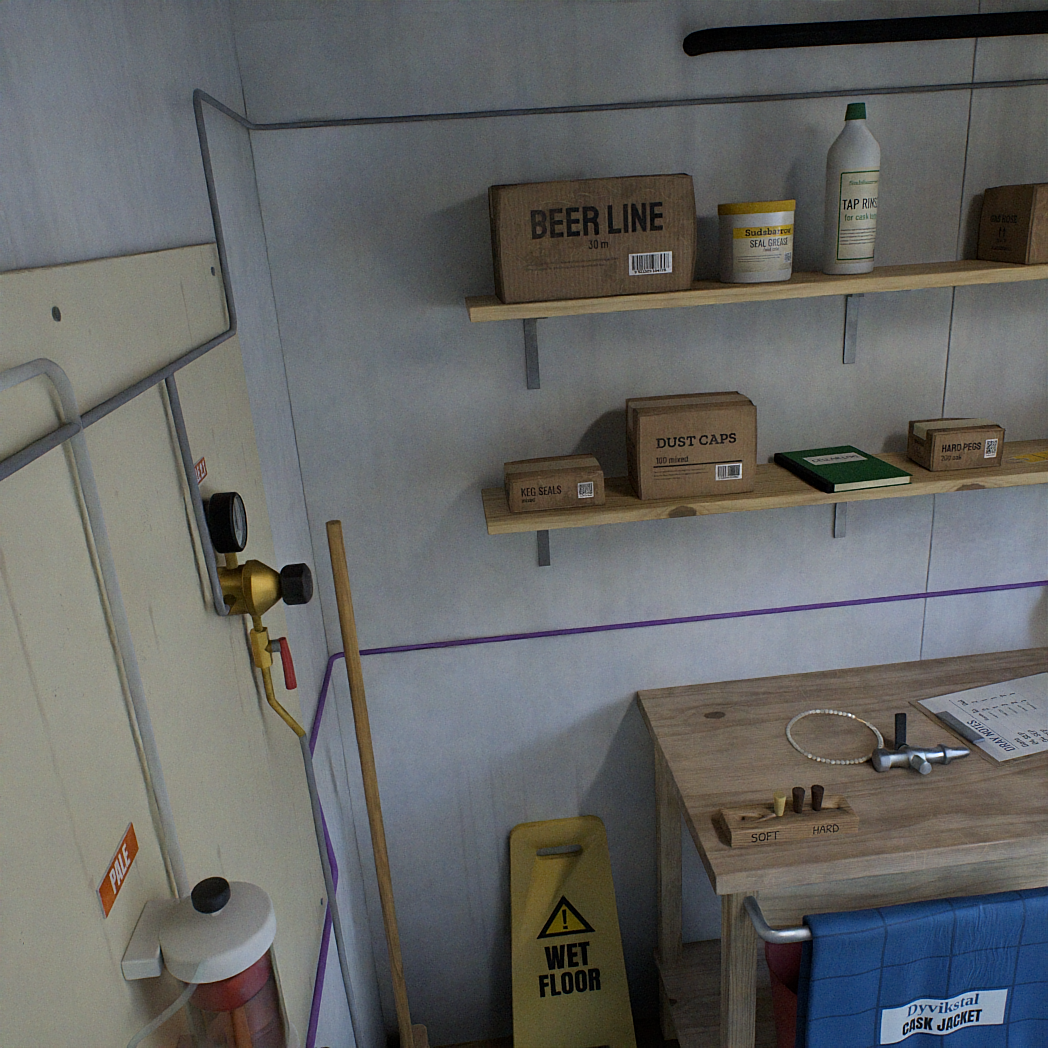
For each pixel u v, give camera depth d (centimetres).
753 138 151.6
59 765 55.3
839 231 144.6
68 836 55.6
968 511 178.3
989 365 168.9
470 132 146.9
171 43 103.8
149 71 94.3
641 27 144.4
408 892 194.5
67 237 69.3
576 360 160.8
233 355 110.5
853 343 164.3
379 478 164.2
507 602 174.7
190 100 109.9
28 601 53.3
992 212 152.2
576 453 166.4
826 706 173.4
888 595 182.7
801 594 180.6
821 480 150.9
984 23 144.1
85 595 61.4
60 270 62.2
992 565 182.8
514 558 171.9
